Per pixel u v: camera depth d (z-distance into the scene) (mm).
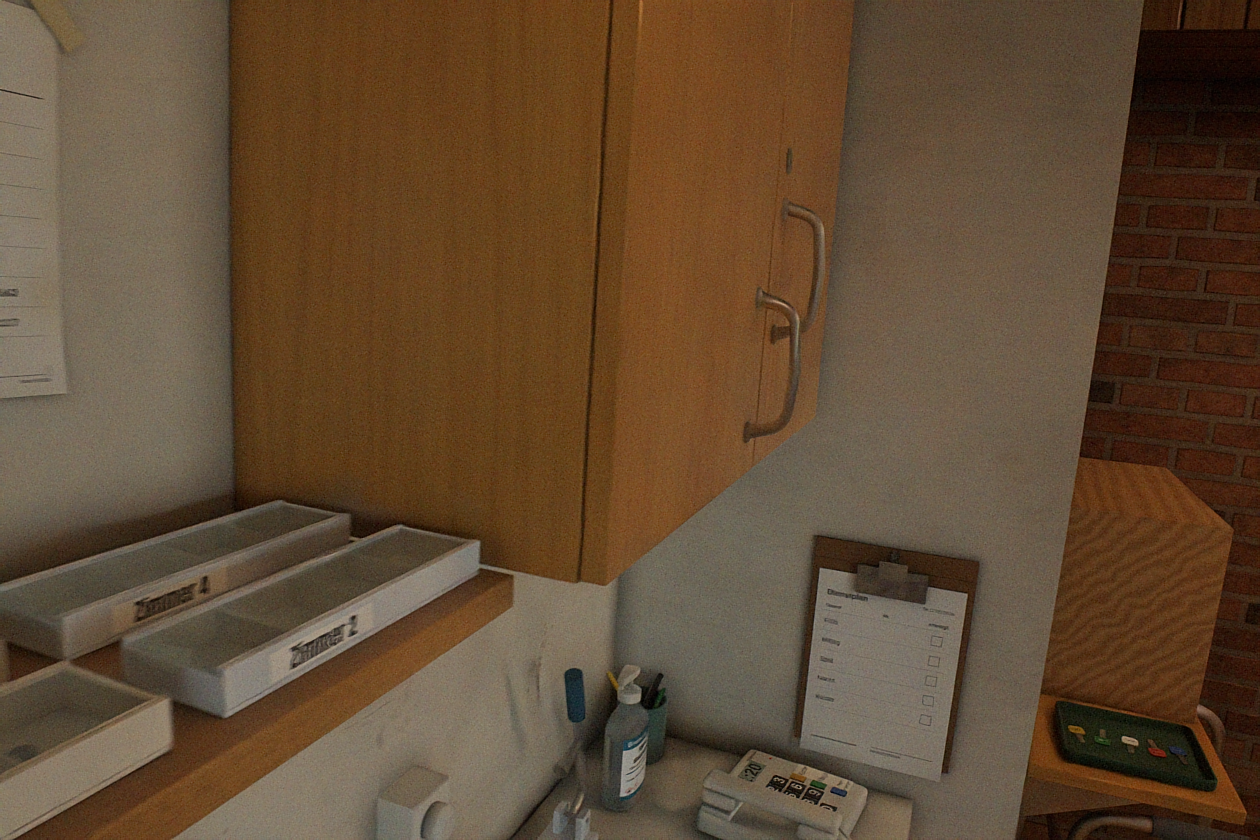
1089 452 1846
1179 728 1308
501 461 533
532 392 518
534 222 502
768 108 751
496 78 498
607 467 508
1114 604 1369
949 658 1223
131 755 307
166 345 555
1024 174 1111
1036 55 1086
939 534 1216
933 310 1177
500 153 504
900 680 1254
